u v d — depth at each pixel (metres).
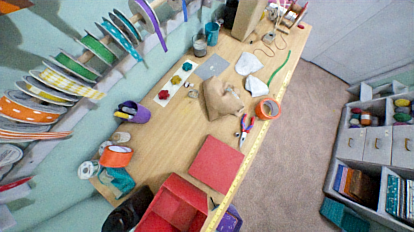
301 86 1.557
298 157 1.250
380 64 1.206
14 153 0.154
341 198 0.937
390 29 0.963
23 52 0.149
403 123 0.863
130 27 0.195
